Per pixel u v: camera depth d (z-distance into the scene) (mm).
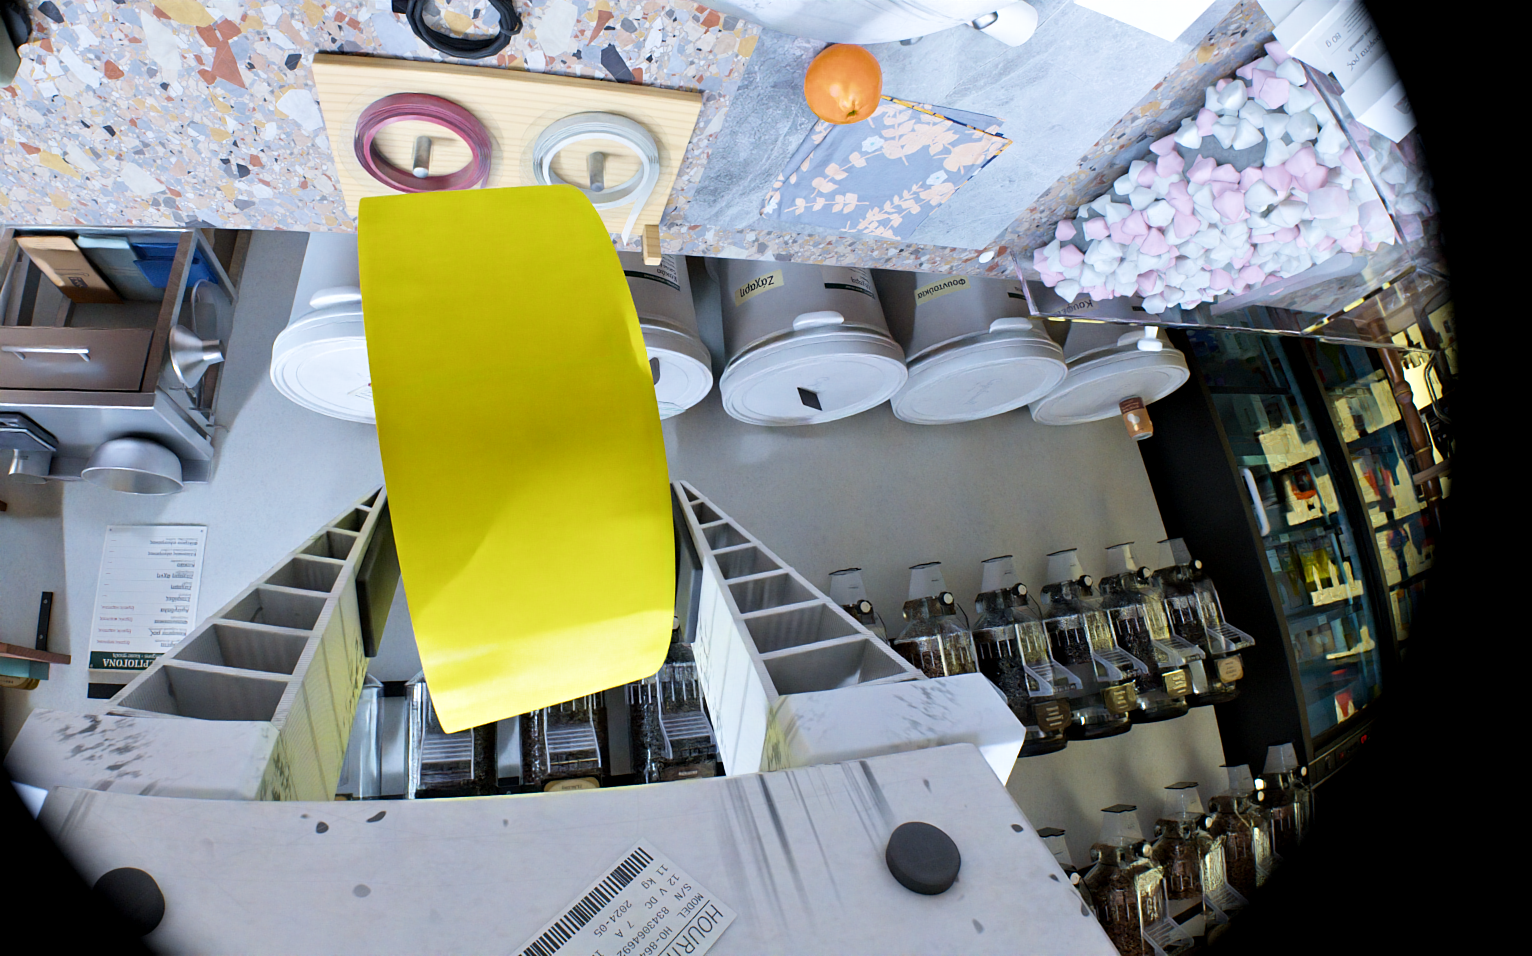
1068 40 487
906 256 757
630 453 121
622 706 1375
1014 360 1462
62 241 1192
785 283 1449
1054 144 598
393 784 1211
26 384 1055
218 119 481
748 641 96
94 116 456
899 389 1555
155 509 1295
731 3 142
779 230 689
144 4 384
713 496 1617
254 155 521
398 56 455
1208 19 467
